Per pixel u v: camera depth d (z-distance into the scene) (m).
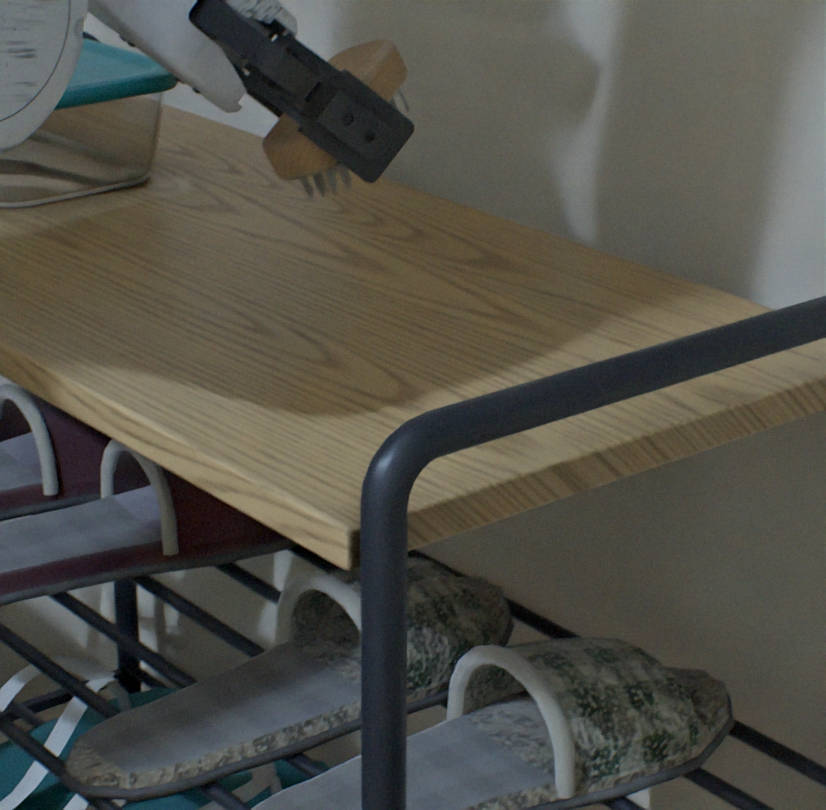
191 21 0.906
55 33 0.659
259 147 1.148
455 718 0.945
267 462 0.737
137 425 0.778
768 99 0.909
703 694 0.958
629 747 0.901
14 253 0.963
